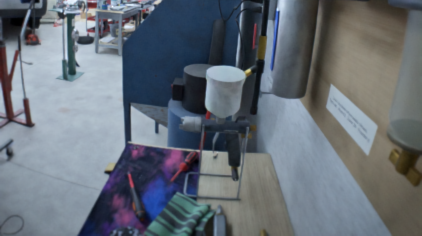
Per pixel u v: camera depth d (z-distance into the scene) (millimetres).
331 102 421
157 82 1313
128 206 535
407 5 158
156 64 1306
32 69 3370
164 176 673
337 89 407
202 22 1277
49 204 1205
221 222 486
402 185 198
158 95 1319
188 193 609
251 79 1391
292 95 489
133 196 558
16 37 4885
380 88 287
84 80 3303
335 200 349
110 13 4518
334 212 339
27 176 1392
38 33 5478
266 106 978
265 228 485
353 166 307
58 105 2515
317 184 432
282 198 589
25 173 1414
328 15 483
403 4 163
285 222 499
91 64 3966
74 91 2924
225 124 616
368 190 254
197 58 1292
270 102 925
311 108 508
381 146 257
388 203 209
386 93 273
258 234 467
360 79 341
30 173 1431
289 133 664
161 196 588
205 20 1275
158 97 1320
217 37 1218
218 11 1269
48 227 1026
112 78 3509
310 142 515
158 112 1420
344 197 326
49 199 1246
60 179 1458
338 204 336
